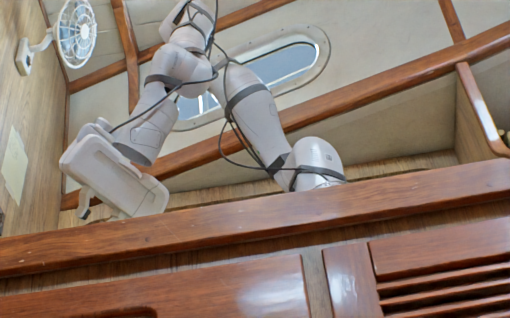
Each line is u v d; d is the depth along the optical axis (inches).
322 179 54.08
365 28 73.82
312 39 75.70
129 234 43.71
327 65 73.22
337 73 72.23
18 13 71.94
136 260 43.86
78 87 84.79
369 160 73.90
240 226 42.99
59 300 41.77
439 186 42.93
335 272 40.57
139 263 43.68
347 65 72.27
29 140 69.72
